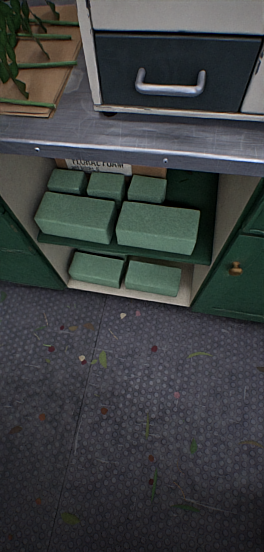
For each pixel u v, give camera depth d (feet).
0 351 3.840
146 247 2.444
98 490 3.145
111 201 2.388
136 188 2.421
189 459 3.195
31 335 3.894
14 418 3.499
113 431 3.363
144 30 0.913
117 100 1.158
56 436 3.387
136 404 3.459
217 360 3.586
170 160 1.194
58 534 3.019
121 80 1.078
